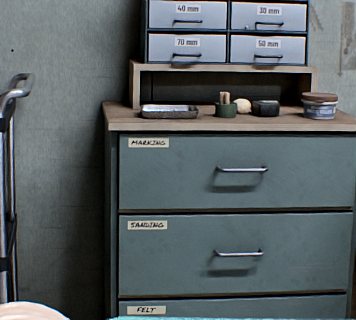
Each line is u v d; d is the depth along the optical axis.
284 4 2.400
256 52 2.418
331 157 2.258
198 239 2.257
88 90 2.565
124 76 2.570
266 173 2.244
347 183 2.278
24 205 2.609
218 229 2.258
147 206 2.222
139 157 2.194
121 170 2.195
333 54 2.636
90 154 2.603
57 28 2.517
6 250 2.145
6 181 2.587
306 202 2.274
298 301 2.328
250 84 2.622
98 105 2.577
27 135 2.568
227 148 2.218
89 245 2.659
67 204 2.625
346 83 2.659
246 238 2.273
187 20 2.345
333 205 2.285
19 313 0.356
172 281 2.271
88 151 2.601
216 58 2.407
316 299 2.334
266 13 2.399
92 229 2.650
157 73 2.580
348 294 2.363
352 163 2.269
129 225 2.226
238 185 2.241
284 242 2.288
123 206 2.214
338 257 2.317
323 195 2.276
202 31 2.555
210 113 2.361
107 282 2.454
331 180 2.271
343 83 2.658
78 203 2.628
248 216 2.261
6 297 2.163
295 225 2.283
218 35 2.395
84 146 2.596
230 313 2.310
